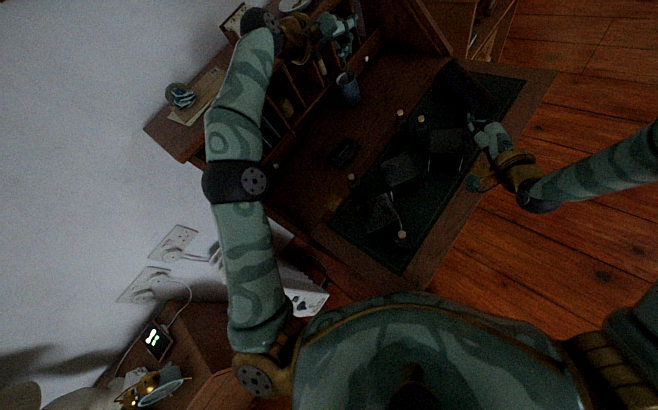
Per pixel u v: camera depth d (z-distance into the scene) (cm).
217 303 104.4
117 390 72.5
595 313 92.1
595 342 20.0
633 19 141.0
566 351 21.0
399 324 20.2
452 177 55.1
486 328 19.5
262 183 24.7
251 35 25.9
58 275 58.7
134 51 50.5
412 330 19.6
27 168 46.8
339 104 78.9
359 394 19.2
